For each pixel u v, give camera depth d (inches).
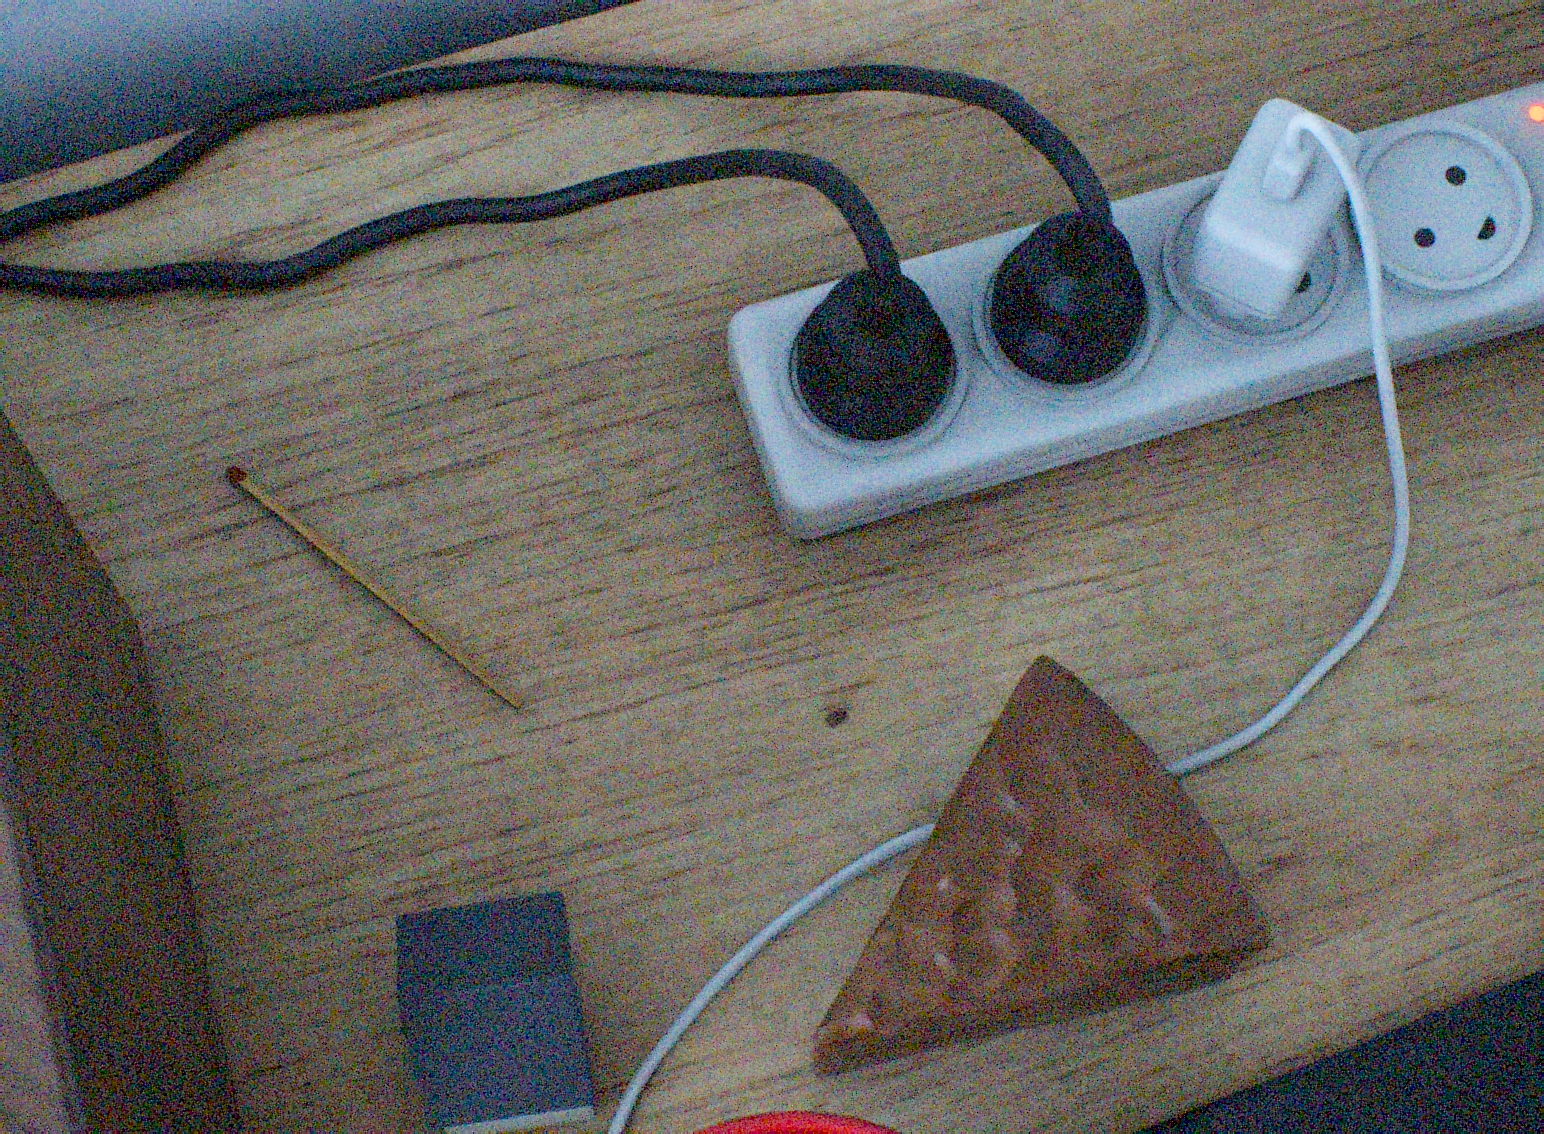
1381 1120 34.45
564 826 35.56
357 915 35.31
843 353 33.61
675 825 35.57
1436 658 36.06
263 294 37.03
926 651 36.05
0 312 36.97
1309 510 36.47
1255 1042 35.01
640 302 37.03
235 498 36.45
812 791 35.67
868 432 34.67
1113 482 36.54
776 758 35.75
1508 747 35.81
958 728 35.84
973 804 33.00
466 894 35.37
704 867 35.46
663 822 35.57
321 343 36.89
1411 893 35.41
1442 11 37.96
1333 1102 34.50
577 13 39.73
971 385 35.23
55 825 26.92
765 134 37.53
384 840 35.51
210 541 36.32
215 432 36.63
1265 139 33.47
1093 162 37.47
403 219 36.94
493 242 37.20
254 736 35.78
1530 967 35.21
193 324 36.94
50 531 30.57
